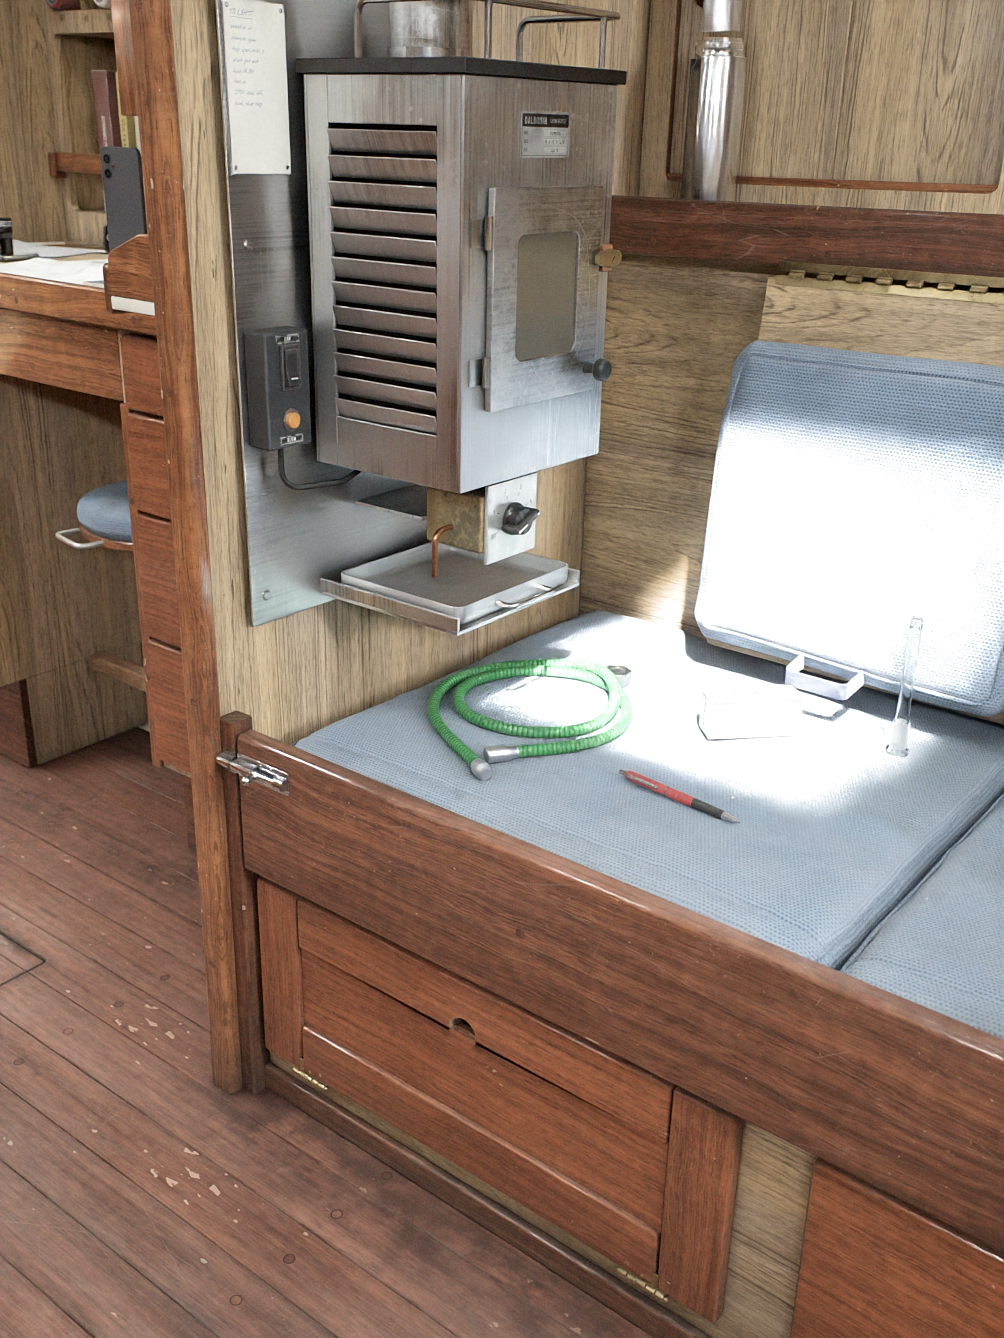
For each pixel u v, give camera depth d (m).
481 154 1.121
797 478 1.393
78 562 2.213
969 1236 0.966
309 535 1.357
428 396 1.203
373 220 1.186
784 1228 1.091
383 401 1.282
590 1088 1.164
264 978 1.439
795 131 1.552
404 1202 1.358
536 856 1.115
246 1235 1.314
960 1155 0.930
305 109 1.198
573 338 1.282
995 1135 0.908
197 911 1.848
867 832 1.199
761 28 1.543
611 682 1.447
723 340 1.581
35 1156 1.409
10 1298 1.242
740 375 1.430
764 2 1.533
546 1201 1.247
